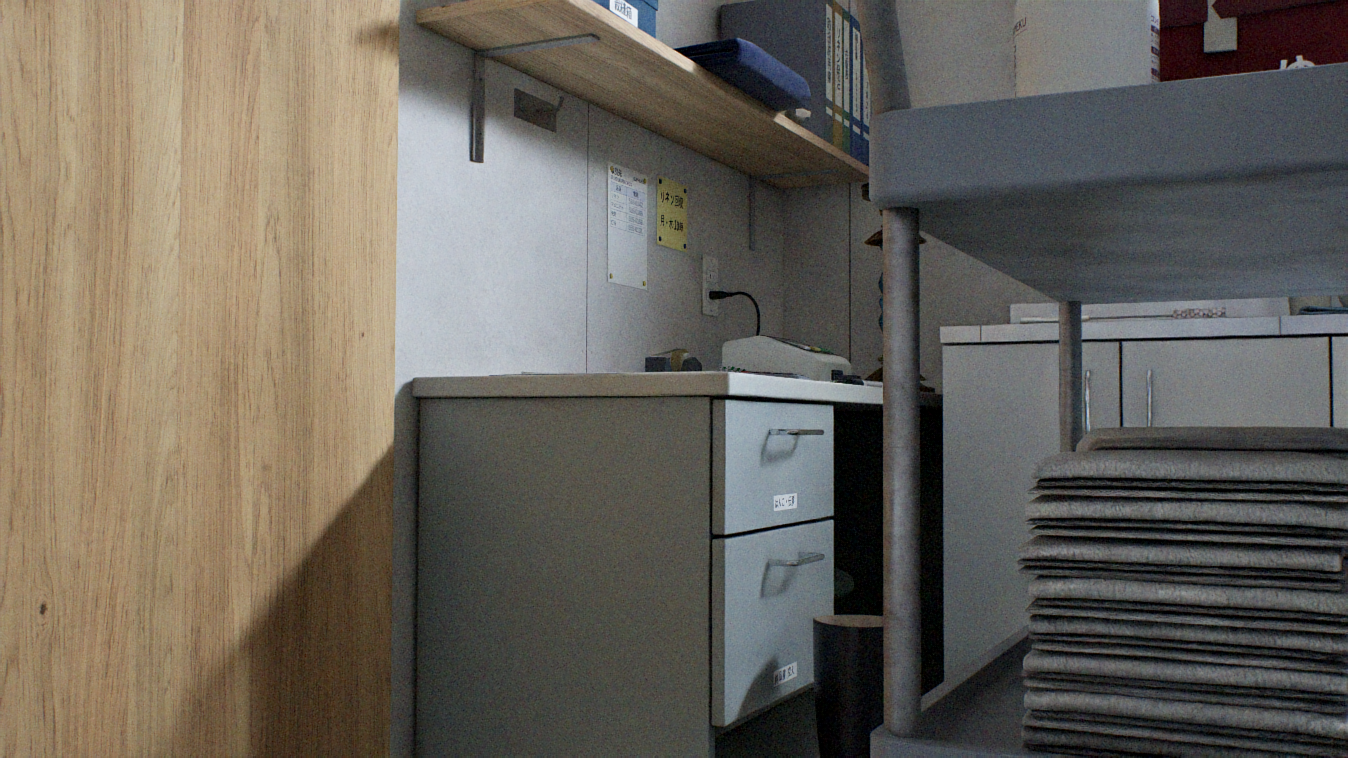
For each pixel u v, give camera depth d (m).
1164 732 0.725
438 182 1.818
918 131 0.727
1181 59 0.968
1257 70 0.949
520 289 2.004
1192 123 0.664
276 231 1.451
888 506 0.747
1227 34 0.949
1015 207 0.749
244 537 1.401
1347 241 0.877
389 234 1.630
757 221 2.874
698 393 1.563
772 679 1.683
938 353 2.845
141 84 1.286
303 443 1.486
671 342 2.477
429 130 1.801
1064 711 0.754
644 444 1.603
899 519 0.743
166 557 1.305
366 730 1.578
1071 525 0.757
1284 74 0.646
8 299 1.151
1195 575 0.734
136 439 1.274
